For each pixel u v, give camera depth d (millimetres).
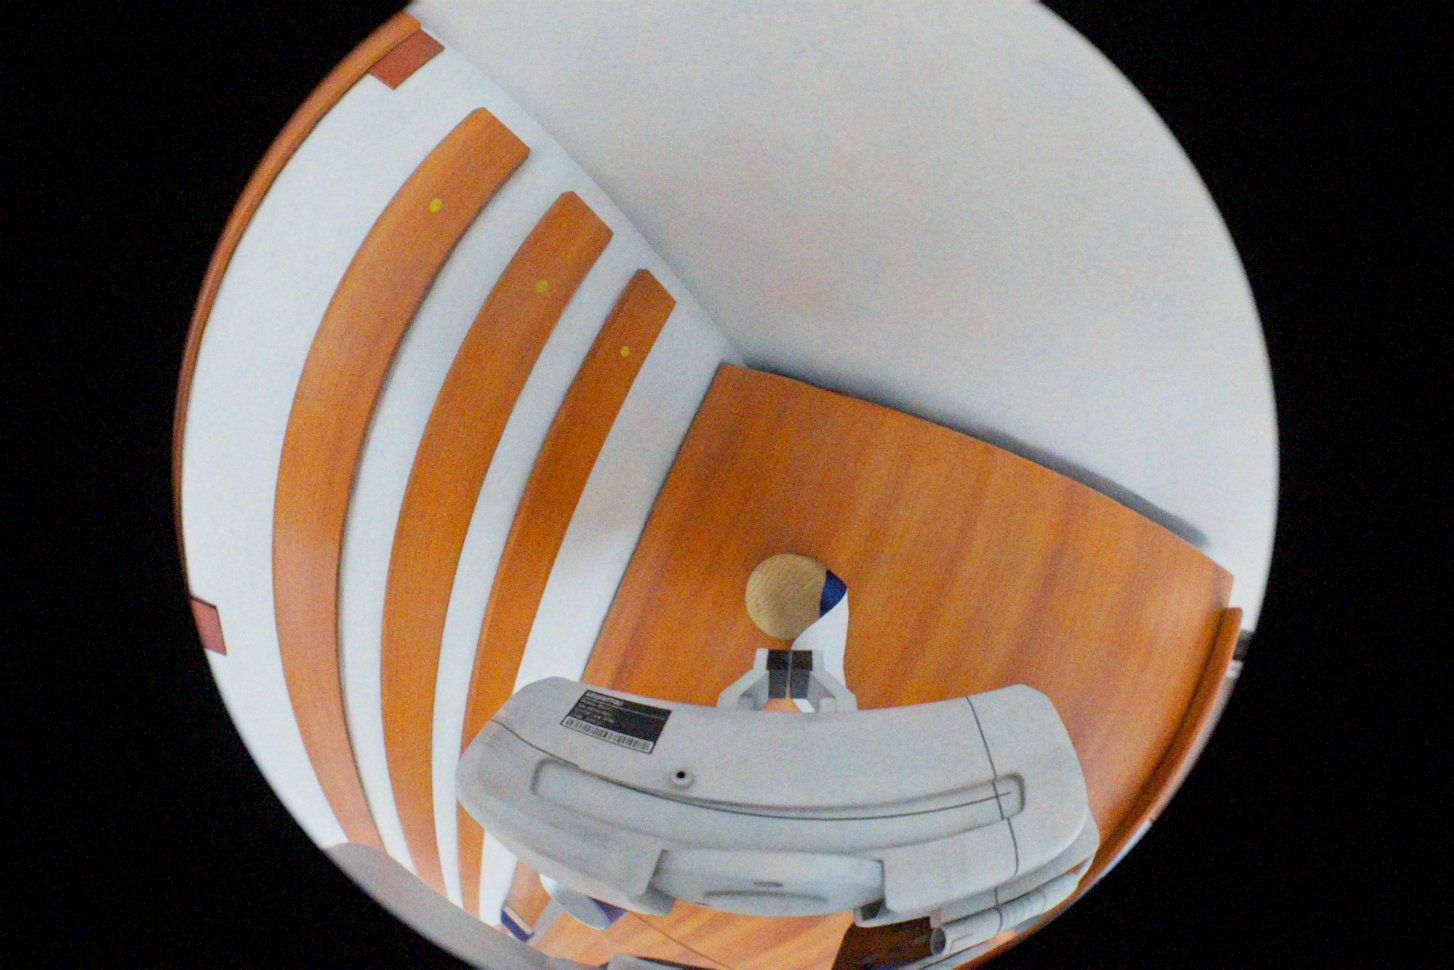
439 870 116
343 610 100
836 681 122
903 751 75
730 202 141
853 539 221
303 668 66
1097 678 114
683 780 73
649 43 60
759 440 268
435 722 155
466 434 142
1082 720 109
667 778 75
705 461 283
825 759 79
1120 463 136
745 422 277
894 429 227
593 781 73
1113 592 127
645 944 143
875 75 54
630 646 268
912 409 261
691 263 208
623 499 268
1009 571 170
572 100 91
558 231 142
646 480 284
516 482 186
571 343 187
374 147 51
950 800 54
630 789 72
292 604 66
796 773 75
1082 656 127
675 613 259
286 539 66
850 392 293
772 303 217
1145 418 93
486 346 137
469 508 154
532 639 226
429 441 126
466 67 57
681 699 238
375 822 79
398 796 105
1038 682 138
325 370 74
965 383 187
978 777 56
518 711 92
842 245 139
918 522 205
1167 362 61
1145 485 127
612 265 188
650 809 66
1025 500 176
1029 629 153
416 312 104
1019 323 117
